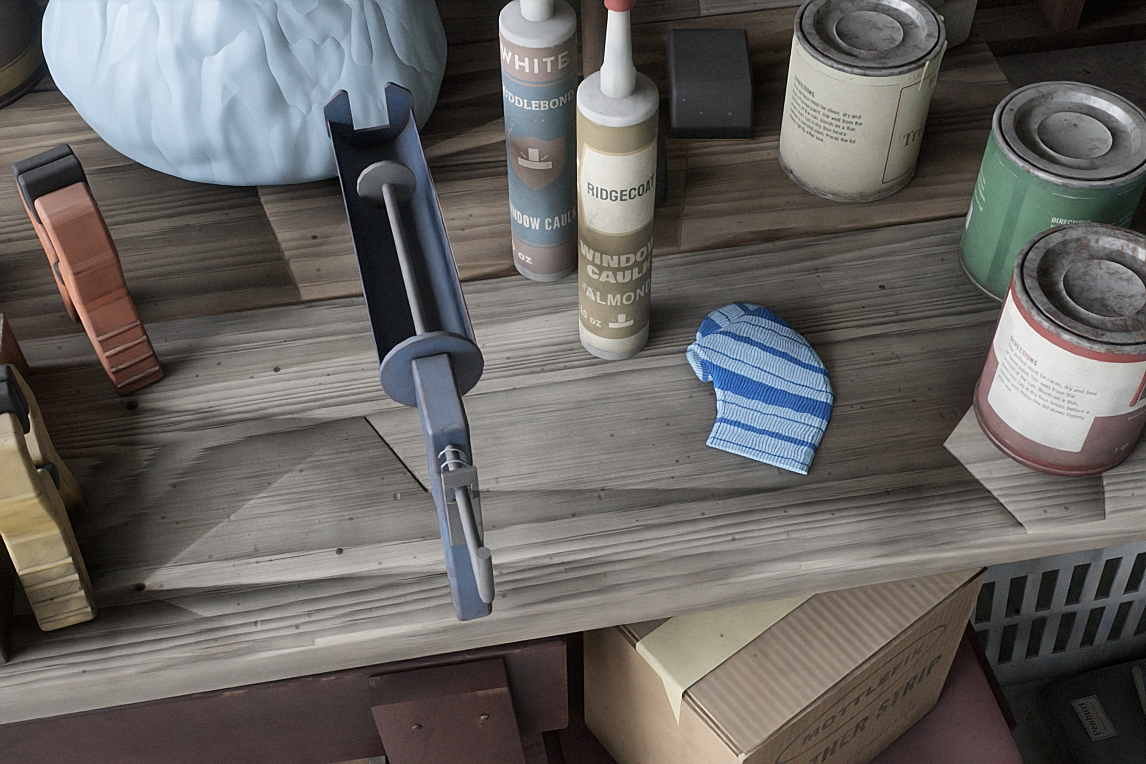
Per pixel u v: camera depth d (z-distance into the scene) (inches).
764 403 37.43
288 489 35.88
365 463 36.40
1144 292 33.68
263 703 35.31
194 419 37.40
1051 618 59.96
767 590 34.85
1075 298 33.61
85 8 40.40
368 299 31.89
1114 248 34.71
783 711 36.94
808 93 40.72
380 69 41.19
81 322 39.74
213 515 35.36
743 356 37.91
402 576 34.14
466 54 47.76
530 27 34.46
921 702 44.59
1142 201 84.48
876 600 39.12
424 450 36.66
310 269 41.06
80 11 40.59
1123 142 37.34
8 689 32.25
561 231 39.31
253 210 42.74
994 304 39.94
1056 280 34.01
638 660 38.72
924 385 37.99
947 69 47.02
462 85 46.65
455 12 49.35
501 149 44.51
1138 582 67.02
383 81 41.36
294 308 40.04
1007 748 45.27
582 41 46.80
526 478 36.05
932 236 41.77
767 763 37.72
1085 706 61.13
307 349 39.01
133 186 43.49
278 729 36.43
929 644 40.73
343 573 34.21
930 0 45.14
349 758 38.26
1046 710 62.14
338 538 34.88
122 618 33.43
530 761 54.78
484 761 36.56
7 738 34.61
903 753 45.60
